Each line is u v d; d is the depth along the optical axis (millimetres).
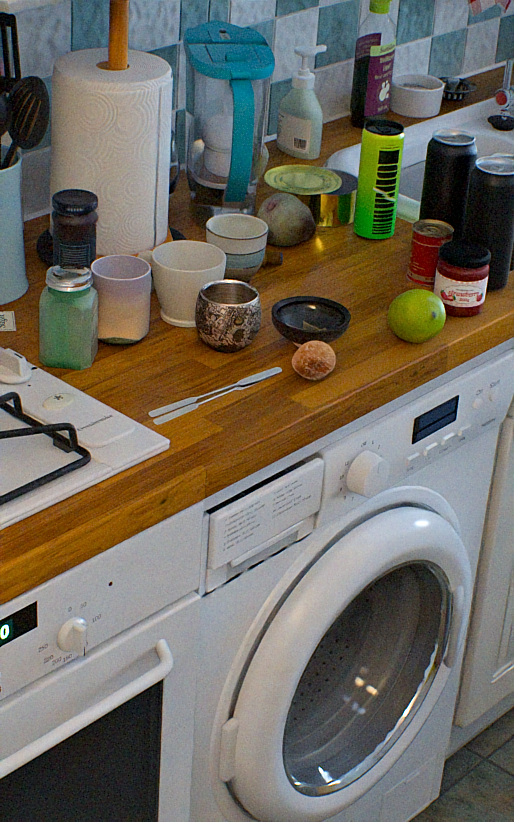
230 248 2052
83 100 1973
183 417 1802
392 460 2033
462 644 2430
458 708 2523
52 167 2056
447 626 2263
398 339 2001
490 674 2526
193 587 1787
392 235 2274
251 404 1838
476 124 2682
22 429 1660
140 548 1687
